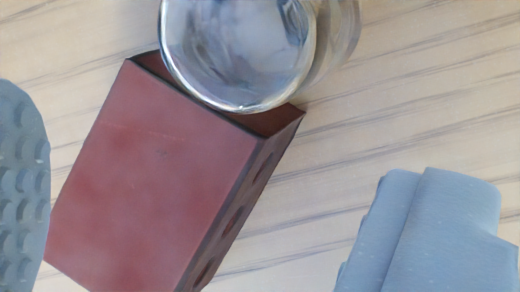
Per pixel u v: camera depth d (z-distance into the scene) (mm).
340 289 62
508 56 282
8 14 328
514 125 286
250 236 320
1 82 94
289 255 317
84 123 329
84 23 320
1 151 96
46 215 110
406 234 69
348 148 303
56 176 337
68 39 323
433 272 64
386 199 76
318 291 317
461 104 289
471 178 82
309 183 309
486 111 287
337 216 309
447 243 68
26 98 100
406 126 295
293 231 315
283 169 311
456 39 285
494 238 71
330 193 308
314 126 304
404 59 291
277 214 315
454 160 293
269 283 321
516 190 290
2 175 98
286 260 318
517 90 283
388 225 72
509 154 288
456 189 77
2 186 98
